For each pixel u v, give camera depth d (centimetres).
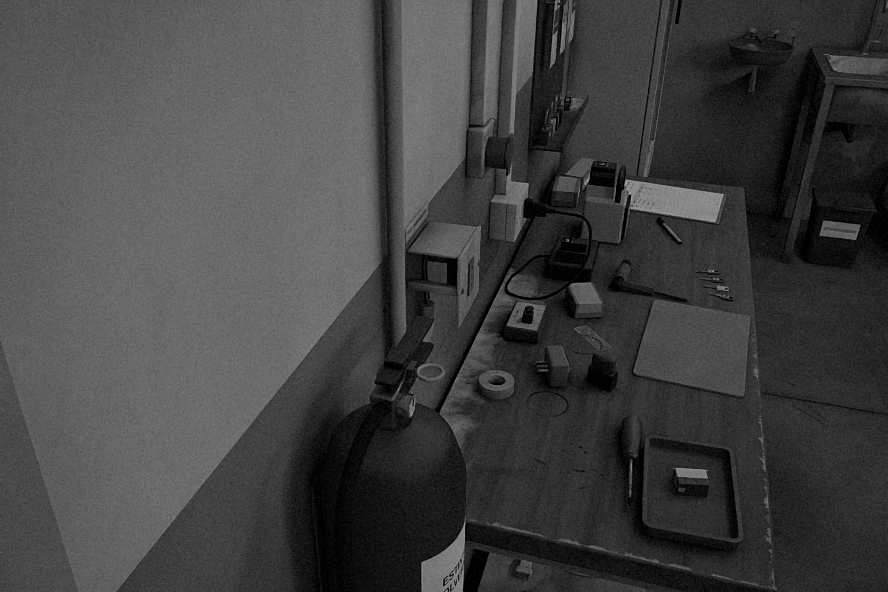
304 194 75.4
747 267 186.6
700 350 155.0
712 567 108.9
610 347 156.4
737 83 409.9
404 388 81.7
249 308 68.3
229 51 59.2
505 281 179.5
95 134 46.8
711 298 173.7
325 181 79.7
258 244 68.1
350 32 80.1
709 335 159.8
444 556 85.7
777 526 237.0
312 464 87.8
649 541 112.9
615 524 115.7
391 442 81.1
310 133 74.7
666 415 137.9
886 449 267.8
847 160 412.0
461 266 107.4
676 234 202.1
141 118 50.6
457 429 134.0
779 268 382.0
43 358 45.4
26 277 43.3
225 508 69.6
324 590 96.8
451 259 112.1
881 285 368.1
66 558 50.2
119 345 51.9
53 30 42.5
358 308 94.5
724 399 142.0
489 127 134.0
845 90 351.6
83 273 47.6
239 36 60.3
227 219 62.6
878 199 416.6
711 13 398.0
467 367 150.0
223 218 62.0
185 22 53.5
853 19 381.4
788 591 216.4
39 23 41.5
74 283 47.0
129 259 51.6
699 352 154.4
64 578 51.4
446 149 121.3
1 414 45.2
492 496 120.4
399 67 87.9
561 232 202.6
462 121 128.0
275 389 75.8
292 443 81.6
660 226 206.3
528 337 156.6
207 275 61.0
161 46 51.5
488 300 172.4
